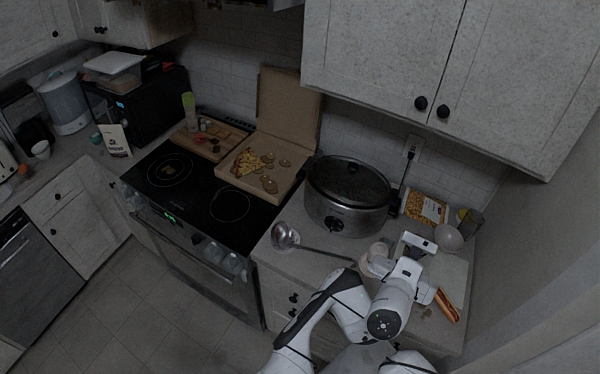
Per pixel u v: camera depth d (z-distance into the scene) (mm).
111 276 1720
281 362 473
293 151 1334
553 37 423
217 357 1472
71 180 1284
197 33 1224
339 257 874
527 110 541
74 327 1425
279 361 476
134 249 1895
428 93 639
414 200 1139
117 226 1728
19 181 1024
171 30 1092
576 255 426
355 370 739
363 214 906
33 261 1151
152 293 1687
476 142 649
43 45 1051
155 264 1837
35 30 981
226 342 1540
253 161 1251
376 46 636
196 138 1275
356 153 1248
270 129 1330
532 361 529
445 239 1028
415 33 573
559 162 571
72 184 1297
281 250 943
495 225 916
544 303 475
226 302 1465
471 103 606
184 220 1012
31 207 1083
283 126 1287
